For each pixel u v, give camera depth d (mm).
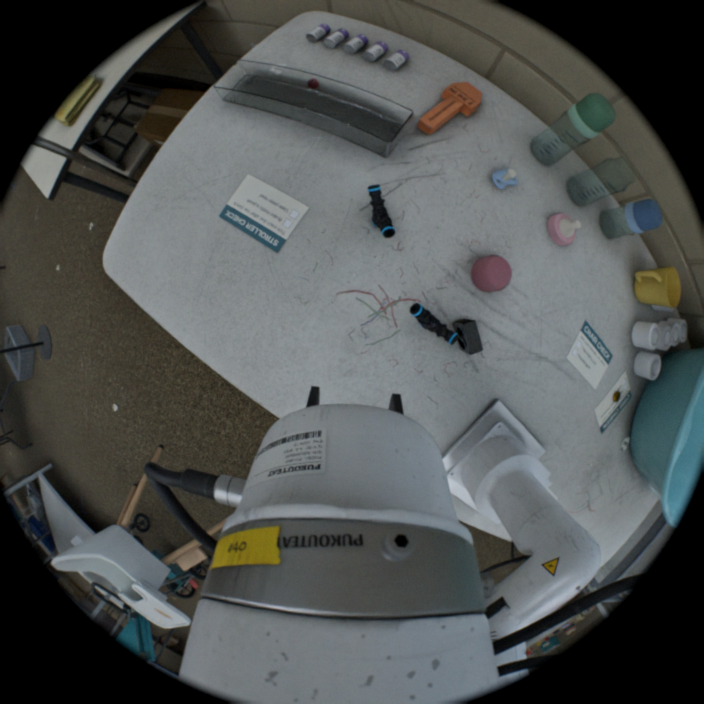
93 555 553
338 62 326
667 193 220
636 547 674
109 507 1423
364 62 325
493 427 401
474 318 392
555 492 439
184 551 944
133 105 921
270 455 83
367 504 62
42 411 1331
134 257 394
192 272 395
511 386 406
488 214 366
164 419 1249
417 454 84
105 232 1101
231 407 1217
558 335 390
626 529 471
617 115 196
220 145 360
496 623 163
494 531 456
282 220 378
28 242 1112
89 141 894
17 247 1119
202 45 450
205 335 410
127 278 400
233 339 410
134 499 939
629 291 368
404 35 325
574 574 145
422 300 391
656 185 234
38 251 1123
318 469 72
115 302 1161
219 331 409
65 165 365
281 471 74
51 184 364
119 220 383
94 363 1224
